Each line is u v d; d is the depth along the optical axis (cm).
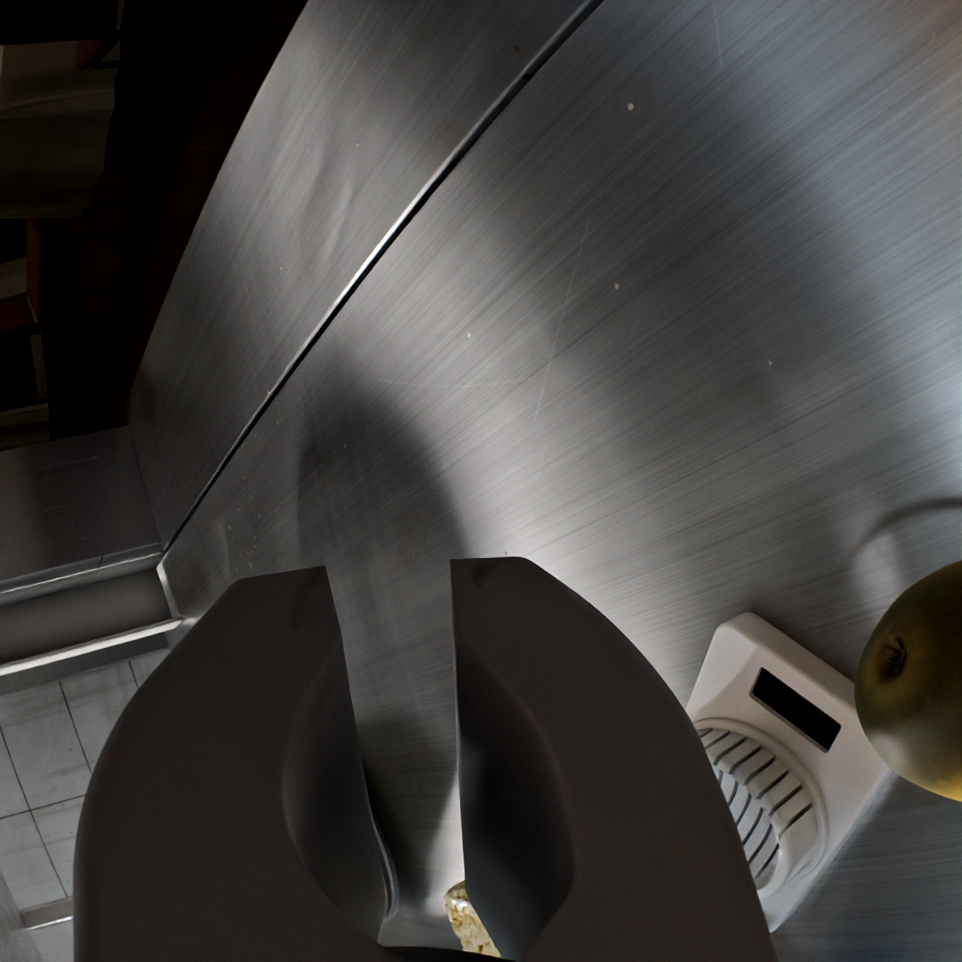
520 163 35.6
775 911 30.2
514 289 37.9
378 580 54.1
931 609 17.5
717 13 25.5
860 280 24.3
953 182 20.6
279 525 65.5
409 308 44.9
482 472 42.8
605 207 32.4
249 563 73.1
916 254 22.4
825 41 22.5
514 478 40.8
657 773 8.5
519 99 34.7
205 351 70.6
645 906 7.0
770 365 28.0
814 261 25.6
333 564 59.0
